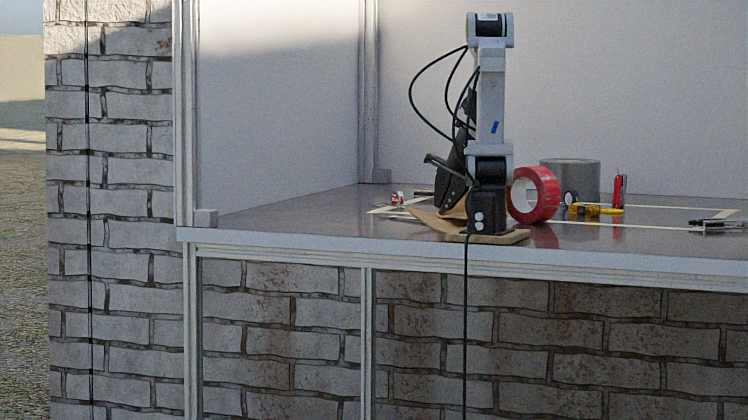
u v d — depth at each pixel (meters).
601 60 4.304
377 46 4.522
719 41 4.187
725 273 3.210
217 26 3.772
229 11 3.821
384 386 4.743
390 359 4.727
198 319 3.672
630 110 4.290
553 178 3.696
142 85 4.931
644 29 4.254
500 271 3.390
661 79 4.252
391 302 4.707
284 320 4.839
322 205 4.034
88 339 5.094
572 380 4.532
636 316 4.447
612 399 4.496
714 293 4.362
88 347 5.097
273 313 4.849
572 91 4.341
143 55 4.919
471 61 4.435
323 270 4.775
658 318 4.425
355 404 4.782
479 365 4.628
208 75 3.745
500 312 4.589
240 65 3.884
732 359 4.363
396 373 4.724
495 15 3.425
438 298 4.653
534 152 4.397
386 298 4.711
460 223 3.650
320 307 4.791
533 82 4.378
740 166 4.201
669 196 4.259
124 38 4.936
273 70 4.043
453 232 3.449
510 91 4.404
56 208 5.087
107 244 5.034
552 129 4.372
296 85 4.165
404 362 4.712
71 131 5.038
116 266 5.030
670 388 4.433
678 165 4.259
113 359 5.069
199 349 3.690
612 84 4.300
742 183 4.204
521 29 4.375
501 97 3.403
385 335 4.725
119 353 5.059
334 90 4.377
